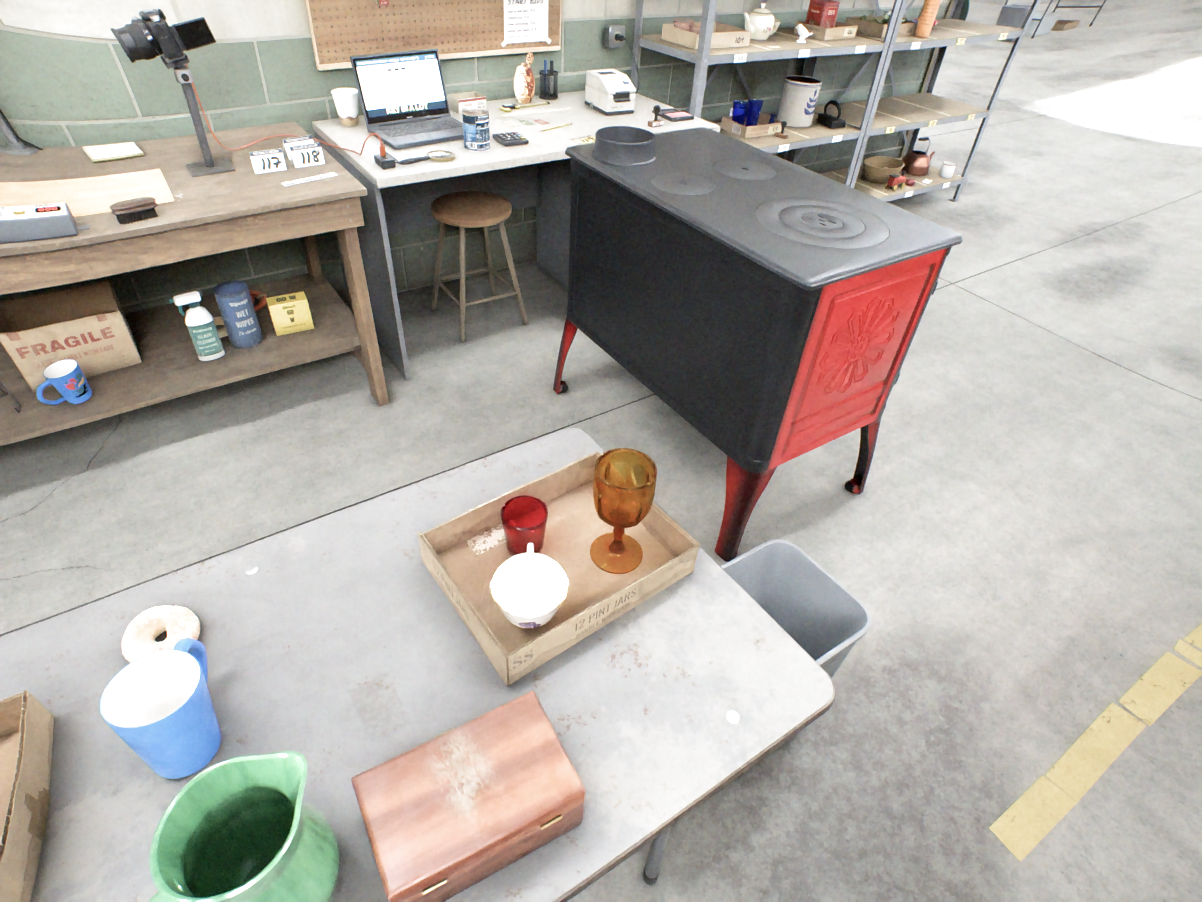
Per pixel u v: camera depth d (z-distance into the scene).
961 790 1.448
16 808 0.617
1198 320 3.188
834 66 3.713
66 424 1.917
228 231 1.775
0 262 1.546
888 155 4.434
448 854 0.576
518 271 3.247
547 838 0.647
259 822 0.617
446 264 3.075
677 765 0.724
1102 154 5.316
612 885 1.283
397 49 2.437
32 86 1.999
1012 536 2.042
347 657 0.803
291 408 2.350
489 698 0.772
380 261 2.263
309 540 0.938
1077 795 1.453
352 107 2.336
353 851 0.644
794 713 0.776
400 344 2.407
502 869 0.640
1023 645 1.742
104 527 1.897
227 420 2.284
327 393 2.426
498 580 0.834
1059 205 4.368
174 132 2.222
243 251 2.564
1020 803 1.432
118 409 1.978
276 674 0.782
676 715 0.767
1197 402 2.654
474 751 0.645
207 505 1.983
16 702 0.692
